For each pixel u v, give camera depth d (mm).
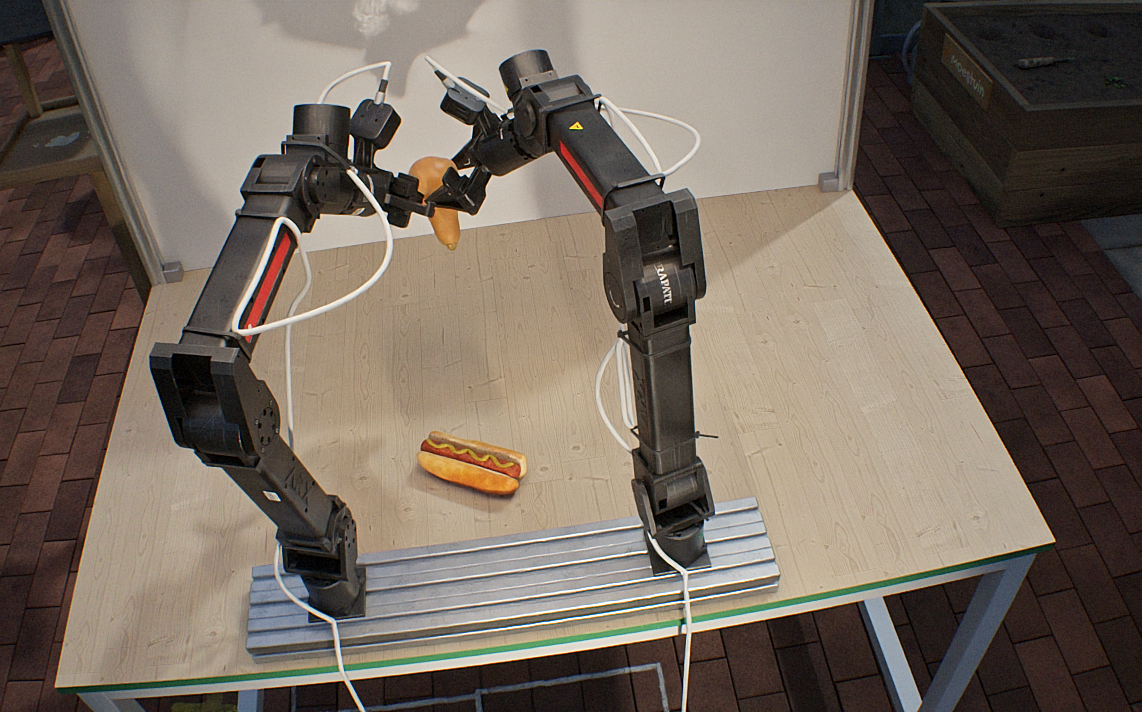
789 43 1556
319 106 977
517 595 1120
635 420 1365
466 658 1148
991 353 2596
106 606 1178
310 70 1479
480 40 1487
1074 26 3208
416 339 1522
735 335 1478
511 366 1463
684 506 1109
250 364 1506
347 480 1319
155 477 1341
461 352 1493
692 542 1099
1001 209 2963
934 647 1959
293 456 943
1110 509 2168
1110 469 2258
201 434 825
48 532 2346
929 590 2065
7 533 2347
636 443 1334
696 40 1534
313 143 963
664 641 2036
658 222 905
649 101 1601
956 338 2651
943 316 2722
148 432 1409
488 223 1727
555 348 1485
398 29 1455
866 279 1554
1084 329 2637
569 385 1425
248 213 886
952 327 2685
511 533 1236
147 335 1578
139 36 1391
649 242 918
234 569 1216
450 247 1221
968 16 3281
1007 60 3018
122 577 1212
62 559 2278
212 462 861
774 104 1633
